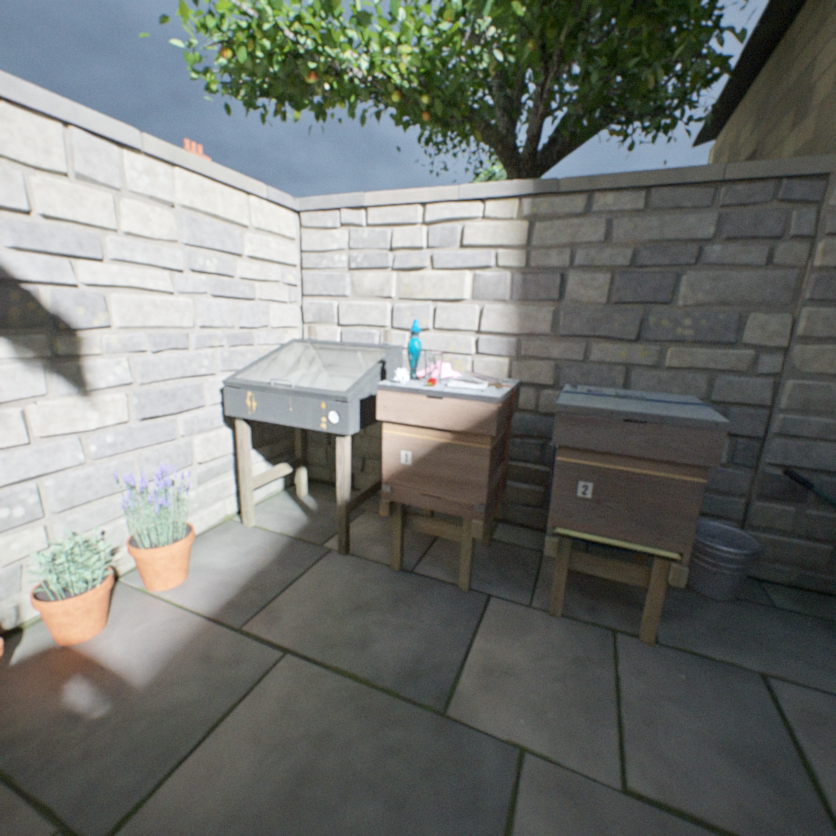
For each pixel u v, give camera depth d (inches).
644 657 56.57
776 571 73.60
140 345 67.33
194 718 45.60
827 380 66.01
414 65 77.39
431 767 41.62
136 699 47.53
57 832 35.43
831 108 64.09
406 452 66.95
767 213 65.16
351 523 89.66
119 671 51.08
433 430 64.33
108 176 60.03
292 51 75.19
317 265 98.34
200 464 81.58
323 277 98.22
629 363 77.00
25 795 37.99
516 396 73.32
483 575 73.30
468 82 93.96
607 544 85.78
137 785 38.98
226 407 79.81
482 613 64.06
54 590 55.38
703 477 51.28
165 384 72.76
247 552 77.33
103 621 57.30
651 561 79.88
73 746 42.18
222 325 81.62
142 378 68.28
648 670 54.45
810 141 69.61
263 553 77.22
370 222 90.73
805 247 64.07
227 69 77.60
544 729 45.97
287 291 96.98
